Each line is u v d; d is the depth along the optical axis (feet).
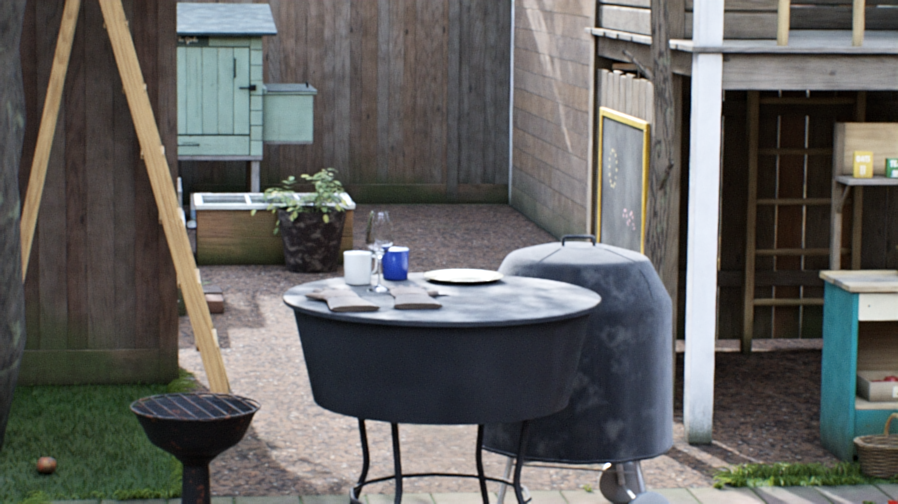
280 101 48.829
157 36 30.552
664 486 25.443
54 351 30.927
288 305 20.349
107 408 29.507
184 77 48.222
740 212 34.330
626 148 31.363
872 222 34.621
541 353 19.888
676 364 33.156
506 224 50.490
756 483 25.672
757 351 34.343
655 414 22.949
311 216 41.948
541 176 49.834
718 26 27.017
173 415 21.872
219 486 25.202
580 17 45.131
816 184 34.427
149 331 31.064
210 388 29.313
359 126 53.990
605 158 32.846
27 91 30.443
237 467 26.150
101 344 31.001
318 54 53.618
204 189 53.685
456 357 19.549
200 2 53.100
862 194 34.542
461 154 54.398
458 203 54.523
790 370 32.772
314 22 53.507
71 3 28.725
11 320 25.892
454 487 25.281
